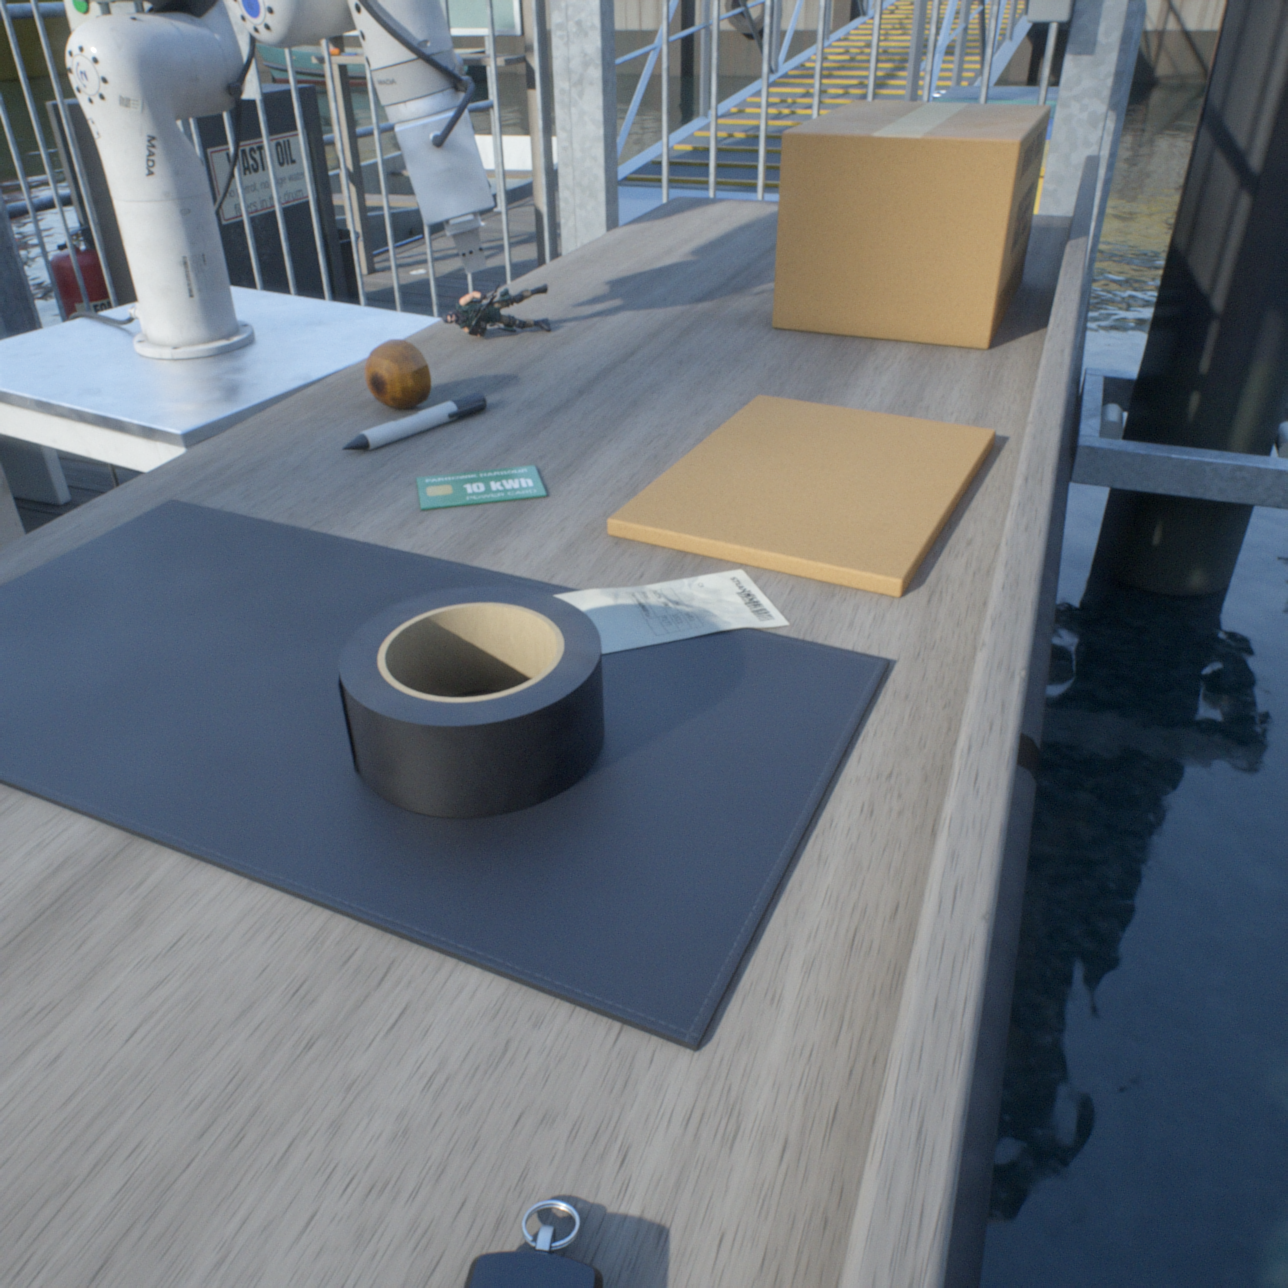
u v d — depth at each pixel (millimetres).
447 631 512
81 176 2979
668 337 1057
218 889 426
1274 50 2671
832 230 1006
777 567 640
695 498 706
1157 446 3101
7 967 394
